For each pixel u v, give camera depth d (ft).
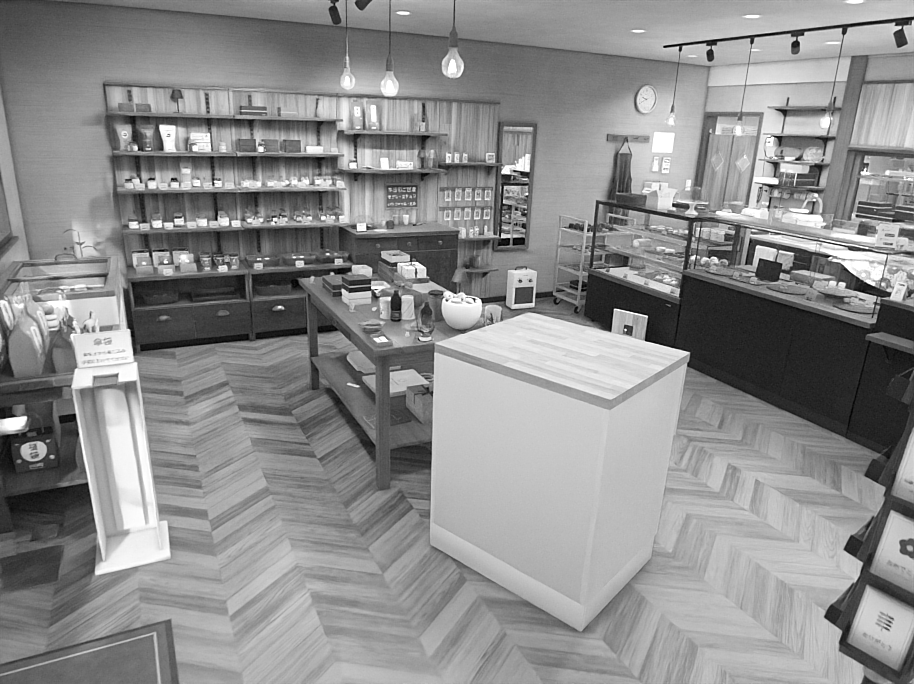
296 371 15.259
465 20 15.516
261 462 11.129
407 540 9.183
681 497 10.525
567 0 12.663
